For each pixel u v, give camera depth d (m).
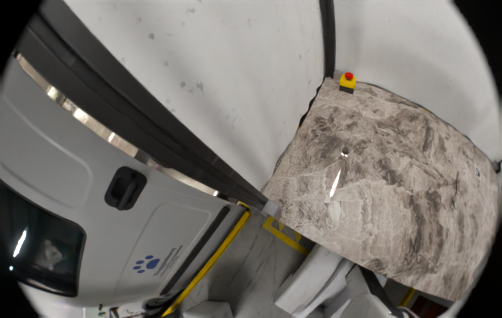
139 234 0.551
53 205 0.193
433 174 0.232
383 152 0.355
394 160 0.327
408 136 0.325
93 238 0.342
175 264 0.903
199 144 0.141
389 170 0.325
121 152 0.390
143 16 0.068
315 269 0.571
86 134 0.274
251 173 0.371
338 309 0.390
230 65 0.183
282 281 0.865
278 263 0.947
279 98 0.324
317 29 0.343
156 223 0.631
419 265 0.152
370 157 0.370
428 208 0.209
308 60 0.389
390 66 0.332
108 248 0.410
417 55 0.194
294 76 0.354
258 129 0.311
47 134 0.154
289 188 0.435
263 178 0.435
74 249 0.316
